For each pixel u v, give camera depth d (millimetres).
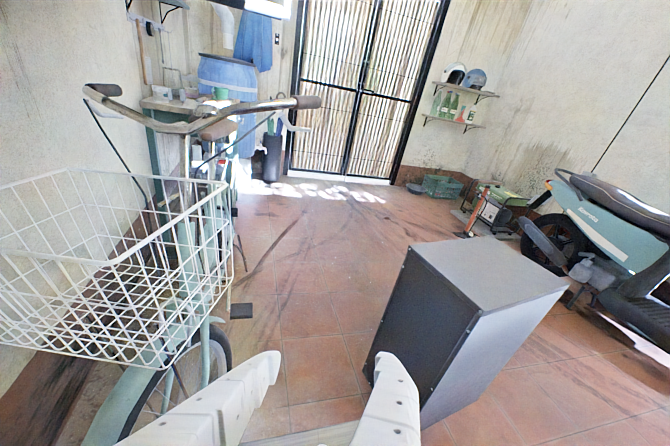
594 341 1664
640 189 2041
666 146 1919
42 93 730
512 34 3000
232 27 2099
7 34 622
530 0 2864
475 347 749
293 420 978
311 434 264
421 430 995
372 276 1813
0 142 612
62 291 831
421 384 844
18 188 663
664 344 1428
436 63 2961
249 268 1650
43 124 737
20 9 655
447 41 2872
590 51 2368
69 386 876
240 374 87
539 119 2773
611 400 1311
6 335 641
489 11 2821
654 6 1996
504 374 1325
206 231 1372
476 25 2861
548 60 2704
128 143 1248
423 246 854
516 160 3002
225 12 2040
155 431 63
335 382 1130
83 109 909
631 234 1590
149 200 1528
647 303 1622
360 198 3019
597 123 2306
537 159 2782
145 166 1457
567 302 1983
